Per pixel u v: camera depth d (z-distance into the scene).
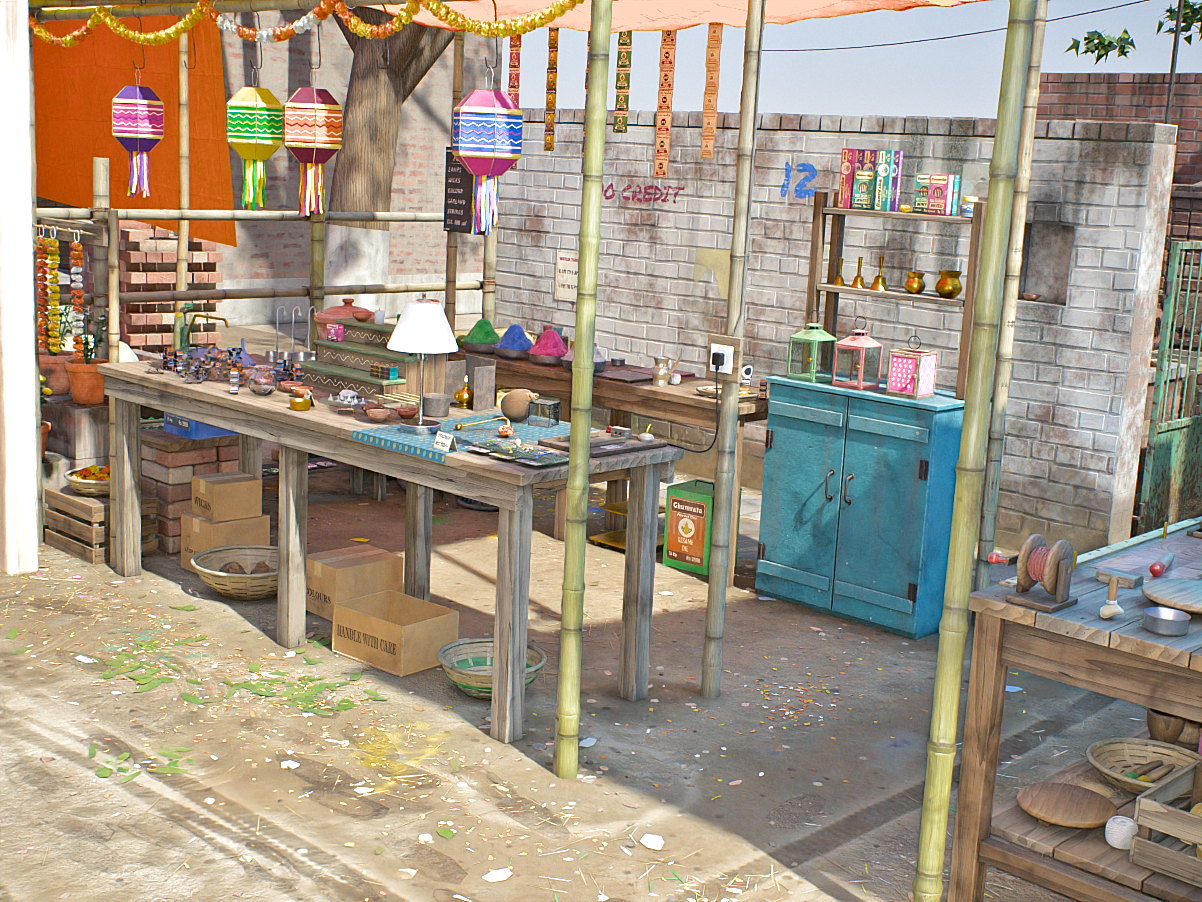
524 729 4.536
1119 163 6.480
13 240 0.630
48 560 6.051
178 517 6.230
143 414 6.838
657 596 5.983
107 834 3.720
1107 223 6.540
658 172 6.627
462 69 7.528
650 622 4.805
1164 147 6.450
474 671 4.652
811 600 5.887
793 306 7.735
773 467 5.950
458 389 5.295
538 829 3.867
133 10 5.420
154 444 6.202
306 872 3.585
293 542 5.084
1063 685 5.176
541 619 5.613
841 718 4.760
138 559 5.899
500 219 9.172
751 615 5.795
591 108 3.862
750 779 4.253
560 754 4.184
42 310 6.063
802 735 4.602
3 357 0.636
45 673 4.798
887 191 5.770
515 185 9.057
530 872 3.638
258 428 5.086
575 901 3.508
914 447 5.497
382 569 5.554
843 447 5.712
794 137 7.625
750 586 6.190
